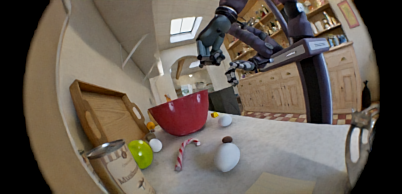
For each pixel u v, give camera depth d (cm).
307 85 55.3
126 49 88.2
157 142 32.8
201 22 265.2
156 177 18.1
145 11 55.0
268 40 60.2
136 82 110.7
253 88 257.5
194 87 774.3
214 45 29.8
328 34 68.3
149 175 19.1
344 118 52.7
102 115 29.8
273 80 192.1
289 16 33.6
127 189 8.7
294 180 7.3
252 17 203.6
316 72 43.9
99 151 10.3
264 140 20.3
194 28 311.4
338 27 42.6
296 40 34.5
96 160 7.6
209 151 24.8
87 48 27.2
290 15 32.2
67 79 15.5
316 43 27.2
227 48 321.8
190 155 25.4
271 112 219.9
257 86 242.0
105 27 44.4
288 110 172.9
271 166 12.3
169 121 37.4
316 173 5.7
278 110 198.6
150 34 83.8
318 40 27.5
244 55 283.6
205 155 23.4
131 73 98.3
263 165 13.4
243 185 11.2
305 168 7.8
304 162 8.9
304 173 7.2
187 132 40.7
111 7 35.8
